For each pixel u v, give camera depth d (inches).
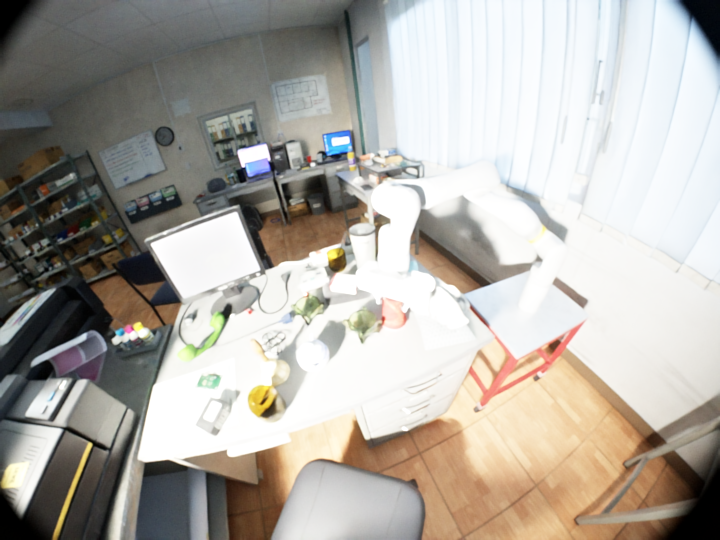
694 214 15.03
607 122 22.63
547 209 40.56
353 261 38.39
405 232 18.14
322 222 125.25
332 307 30.19
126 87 79.32
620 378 29.86
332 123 129.30
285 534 17.04
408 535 16.22
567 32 21.14
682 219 16.74
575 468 25.47
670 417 19.70
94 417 13.15
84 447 11.04
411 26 51.49
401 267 20.11
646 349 24.95
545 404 36.61
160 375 23.12
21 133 54.48
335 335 26.30
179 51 80.67
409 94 66.81
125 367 24.11
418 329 25.33
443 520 25.38
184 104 96.26
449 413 40.41
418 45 52.83
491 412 38.57
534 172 38.27
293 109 117.84
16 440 7.95
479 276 68.32
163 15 49.42
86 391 13.34
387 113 89.48
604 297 32.33
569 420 32.47
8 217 68.08
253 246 29.73
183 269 26.80
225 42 87.06
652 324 23.86
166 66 82.56
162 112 93.75
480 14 32.61
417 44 52.93
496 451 32.42
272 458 36.94
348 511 18.71
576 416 32.54
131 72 76.62
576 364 39.87
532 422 34.66
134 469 14.22
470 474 30.41
